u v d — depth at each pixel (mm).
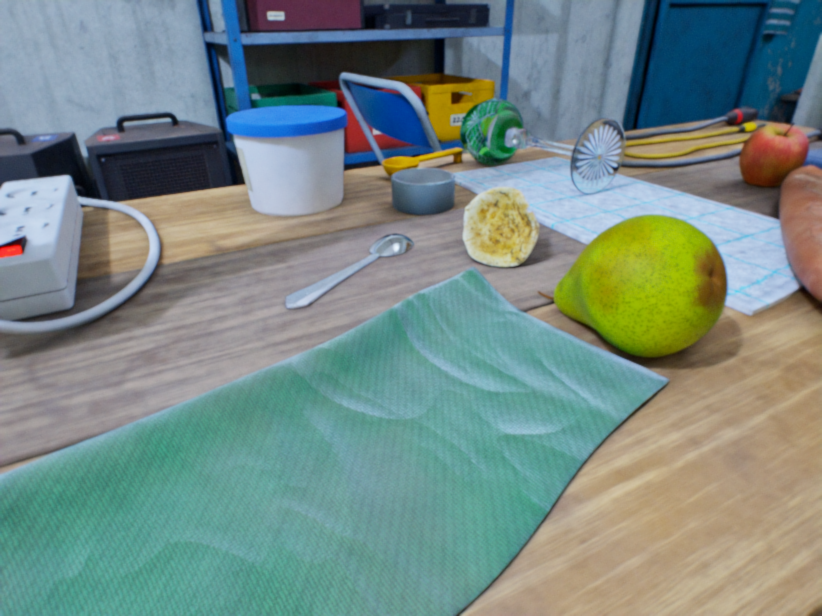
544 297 354
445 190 503
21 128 1760
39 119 1772
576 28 2591
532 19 2459
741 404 253
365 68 2200
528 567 180
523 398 255
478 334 308
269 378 247
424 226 479
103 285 381
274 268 402
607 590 172
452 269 396
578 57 2670
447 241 446
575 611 166
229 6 1444
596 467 220
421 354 290
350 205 537
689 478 213
